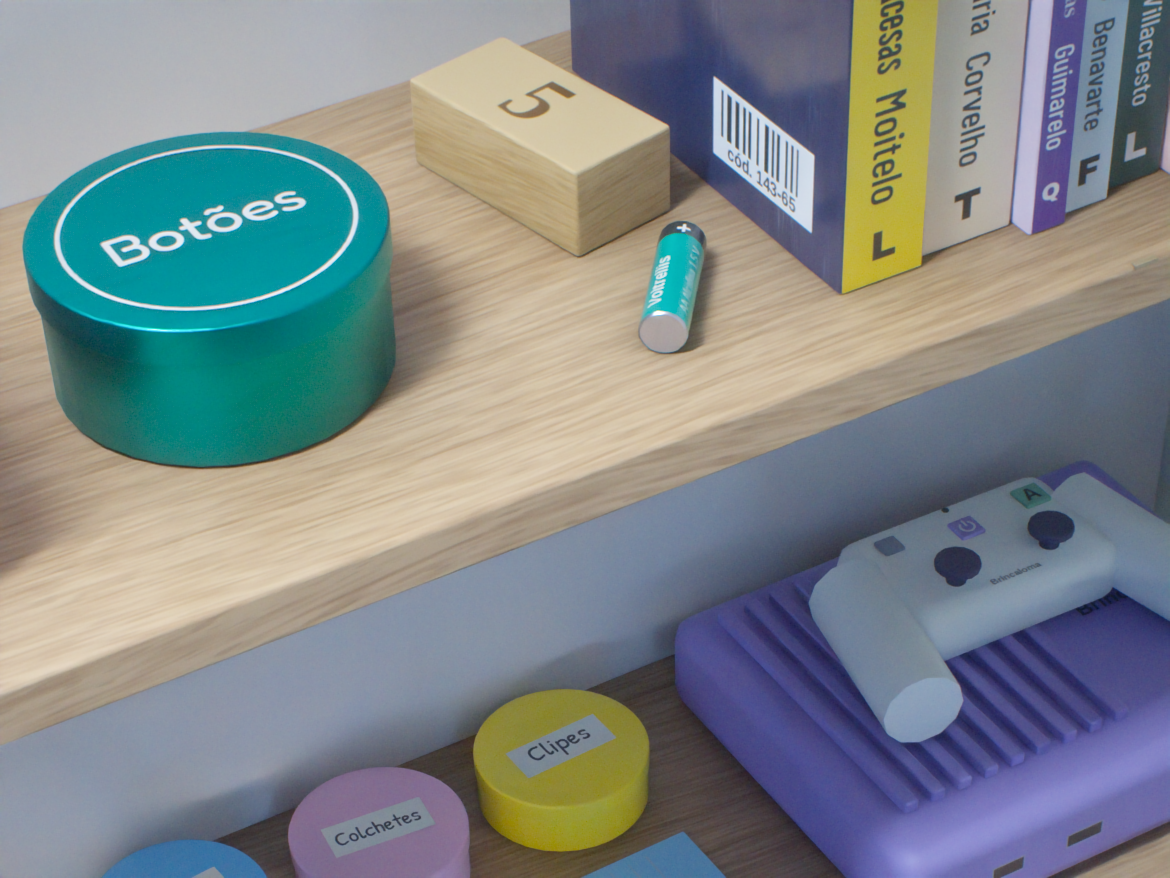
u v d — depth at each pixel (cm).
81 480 78.3
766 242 85.6
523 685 114.2
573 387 80.5
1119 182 86.9
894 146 80.7
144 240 78.2
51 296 76.5
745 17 82.1
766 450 80.6
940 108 81.3
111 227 78.8
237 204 79.4
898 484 118.3
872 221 82.1
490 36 94.4
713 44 84.4
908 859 101.9
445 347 82.2
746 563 116.5
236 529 76.3
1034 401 119.4
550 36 95.4
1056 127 82.9
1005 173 84.2
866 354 81.0
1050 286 83.2
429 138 88.5
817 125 80.7
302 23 90.4
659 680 116.4
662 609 115.6
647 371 80.9
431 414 79.8
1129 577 109.2
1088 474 117.6
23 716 72.7
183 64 89.2
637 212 86.0
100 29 87.0
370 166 89.8
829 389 80.4
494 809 109.4
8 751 102.6
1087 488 111.0
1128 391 122.1
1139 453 125.1
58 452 79.3
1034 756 105.2
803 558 118.1
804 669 109.0
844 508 117.5
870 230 82.2
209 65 89.7
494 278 84.8
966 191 83.8
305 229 78.3
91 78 87.8
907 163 81.4
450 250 86.0
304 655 107.1
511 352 81.9
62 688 72.8
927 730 105.0
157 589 74.6
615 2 89.0
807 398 80.1
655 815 110.5
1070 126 83.2
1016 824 103.1
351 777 109.2
